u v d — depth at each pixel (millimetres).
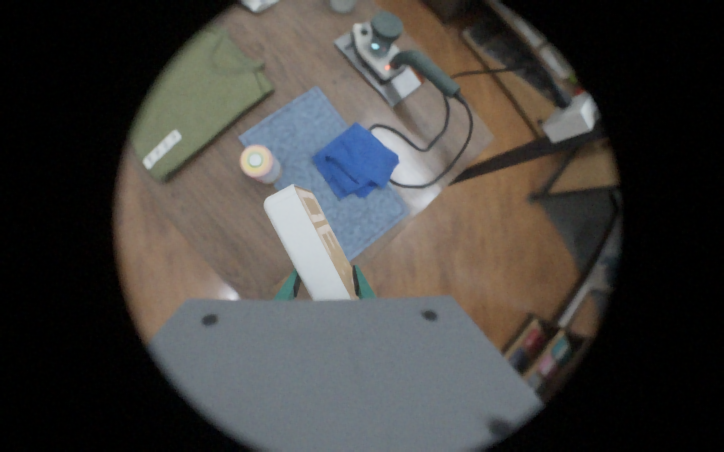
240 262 408
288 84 426
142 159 360
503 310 1419
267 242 417
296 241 153
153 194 378
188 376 58
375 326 91
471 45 1348
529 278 1459
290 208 151
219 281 1121
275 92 421
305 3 431
